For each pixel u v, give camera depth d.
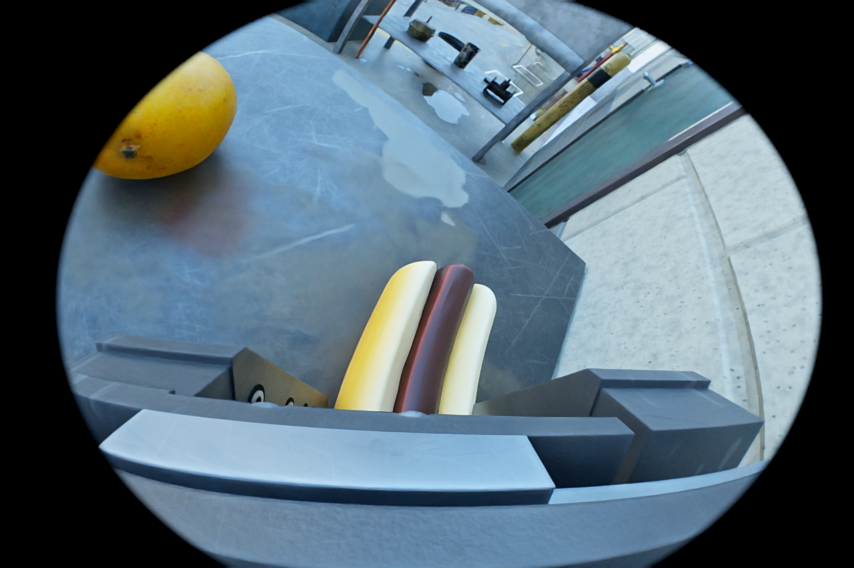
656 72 1.192
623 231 0.353
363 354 0.139
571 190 0.670
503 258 0.272
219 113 0.134
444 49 1.871
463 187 0.285
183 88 0.113
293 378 0.082
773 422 0.110
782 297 0.148
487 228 0.278
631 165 0.466
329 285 0.178
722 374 0.148
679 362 0.174
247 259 0.159
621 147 0.641
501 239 0.282
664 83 0.853
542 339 0.254
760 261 0.176
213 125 0.133
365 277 0.192
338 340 0.167
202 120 0.125
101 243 0.124
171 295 0.134
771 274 0.163
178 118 0.114
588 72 5.065
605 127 0.994
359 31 1.891
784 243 0.168
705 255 0.223
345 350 0.167
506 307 0.248
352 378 0.133
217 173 0.168
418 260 0.220
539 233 0.321
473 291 0.178
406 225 0.228
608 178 0.502
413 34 1.711
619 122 0.883
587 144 0.986
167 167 0.128
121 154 0.109
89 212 0.124
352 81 0.270
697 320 0.186
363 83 0.278
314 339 0.161
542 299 0.277
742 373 0.143
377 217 0.217
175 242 0.143
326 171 0.211
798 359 0.118
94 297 0.116
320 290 0.174
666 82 0.842
